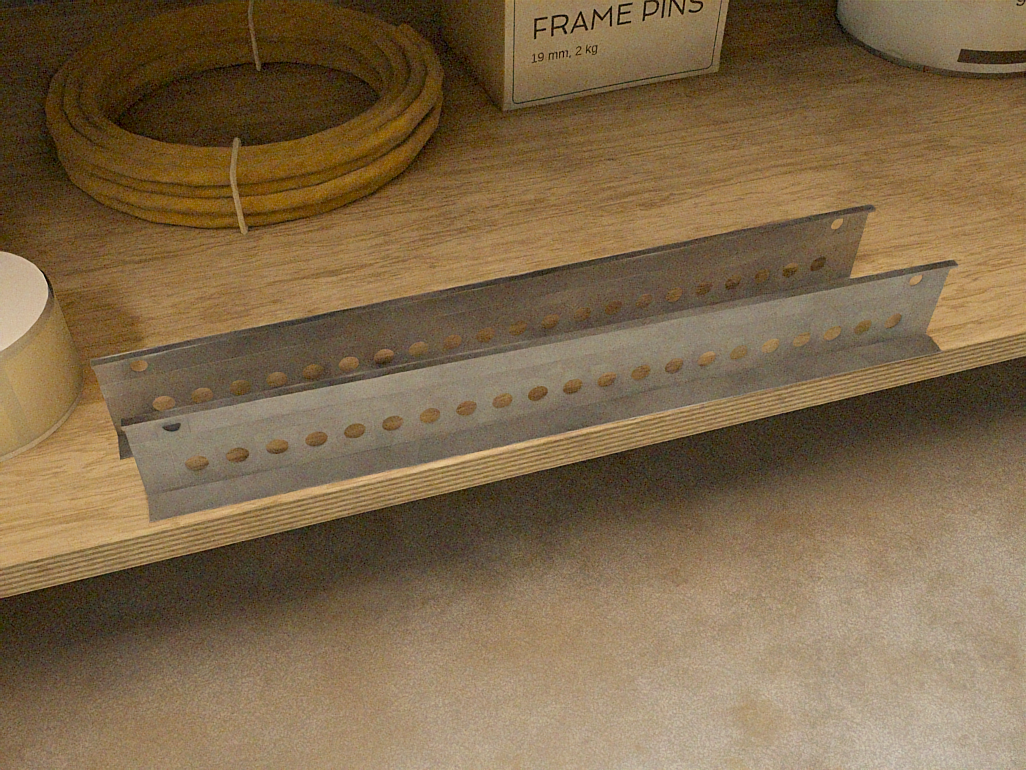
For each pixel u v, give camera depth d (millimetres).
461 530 615
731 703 532
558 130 631
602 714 527
